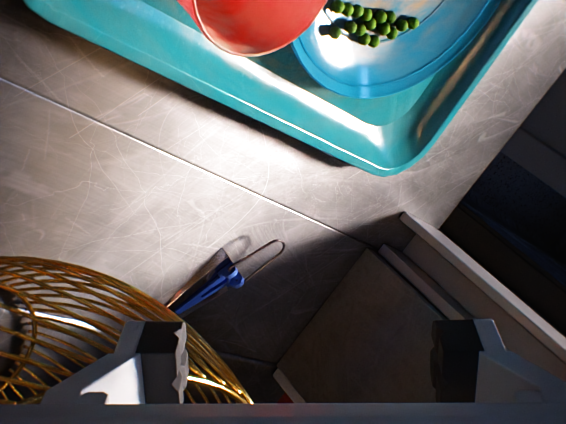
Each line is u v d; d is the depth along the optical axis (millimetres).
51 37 415
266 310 648
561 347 572
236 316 631
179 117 490
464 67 597
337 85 522
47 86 430
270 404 162
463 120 652
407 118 603
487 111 664
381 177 634
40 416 159
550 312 1729
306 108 534
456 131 655
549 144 1177
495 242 1844
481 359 193
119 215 507
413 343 628
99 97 451
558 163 1163
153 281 558
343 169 603
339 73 522
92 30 403
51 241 489
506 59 639
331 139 551
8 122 429
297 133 525
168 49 444
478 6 560
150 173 502
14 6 395
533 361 617
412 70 558
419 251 699
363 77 537
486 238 1860
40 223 477
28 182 456
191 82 455
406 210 679
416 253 701
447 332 201
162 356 196
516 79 661
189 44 455
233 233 575
